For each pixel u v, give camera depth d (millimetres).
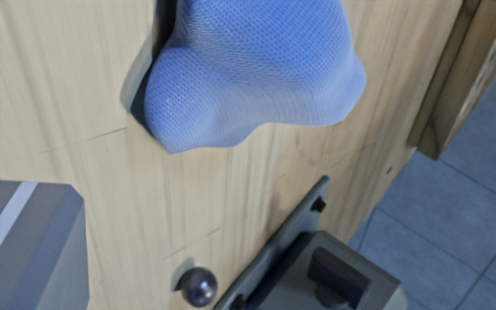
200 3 165
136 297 276
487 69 586
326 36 177
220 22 169
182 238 284
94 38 160
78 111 171
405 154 701
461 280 1203
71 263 89
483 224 1067
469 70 551
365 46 357
